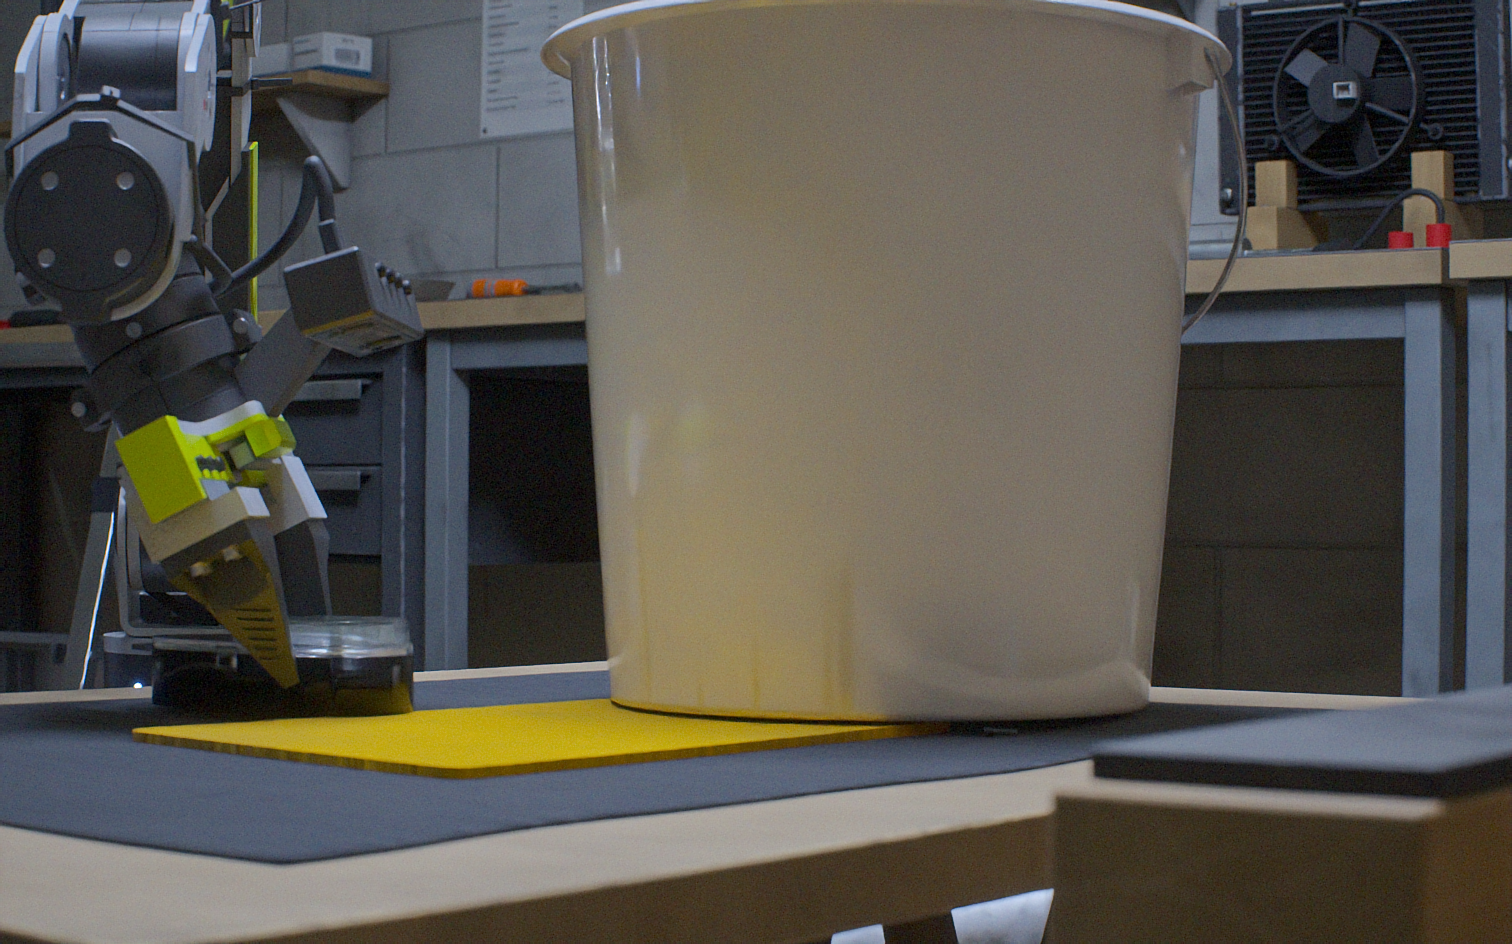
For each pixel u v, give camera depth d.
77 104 0.964
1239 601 3.379
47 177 0.953
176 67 1.020
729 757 0.901
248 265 1.072
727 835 0.695
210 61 1.049
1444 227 2.686
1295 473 3.334
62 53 1.038
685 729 0.963
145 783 0.784
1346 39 3.025
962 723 1.046
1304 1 3.094
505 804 0.737
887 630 0.978
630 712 1.039
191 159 0.987
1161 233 1.027
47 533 4.863
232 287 1.072
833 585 0.980
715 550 0.997
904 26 0.968
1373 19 3.044
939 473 0.977
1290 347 3.340
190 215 0.990
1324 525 3.308
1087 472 1.001
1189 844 0.438
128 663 1.320
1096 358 1.000
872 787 0.812
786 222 0.978
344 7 4.395
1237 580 3.381
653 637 1.023
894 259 0.972
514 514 3.721
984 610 0.983
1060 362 0.990
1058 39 0.982
